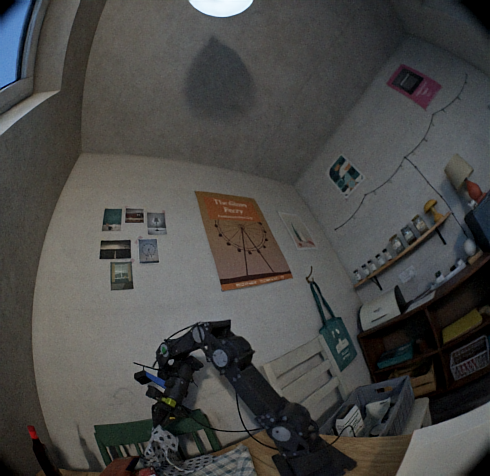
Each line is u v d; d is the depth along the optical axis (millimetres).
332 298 1185
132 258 742
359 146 1307
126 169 1035
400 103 871
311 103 1203
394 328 1022
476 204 439
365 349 960
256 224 1273
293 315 953
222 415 507
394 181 1079
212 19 540
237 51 762
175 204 1053
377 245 1240
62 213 656
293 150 1606
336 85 1068
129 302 630
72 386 325
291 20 590
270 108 1186
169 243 882
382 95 987
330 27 615
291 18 576
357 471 96
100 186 864
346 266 1490
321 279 1252
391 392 440
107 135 933
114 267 674
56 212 638
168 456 207
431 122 684
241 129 1287
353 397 544
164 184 1112
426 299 687
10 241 280
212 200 1215
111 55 521
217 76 885
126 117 899
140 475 133
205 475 192
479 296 451
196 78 859
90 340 466
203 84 908
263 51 787
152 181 1079
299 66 910
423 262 897
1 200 218
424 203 881
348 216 1473
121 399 396
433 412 343
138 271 724
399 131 957
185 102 977
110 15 298
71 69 365
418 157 868
